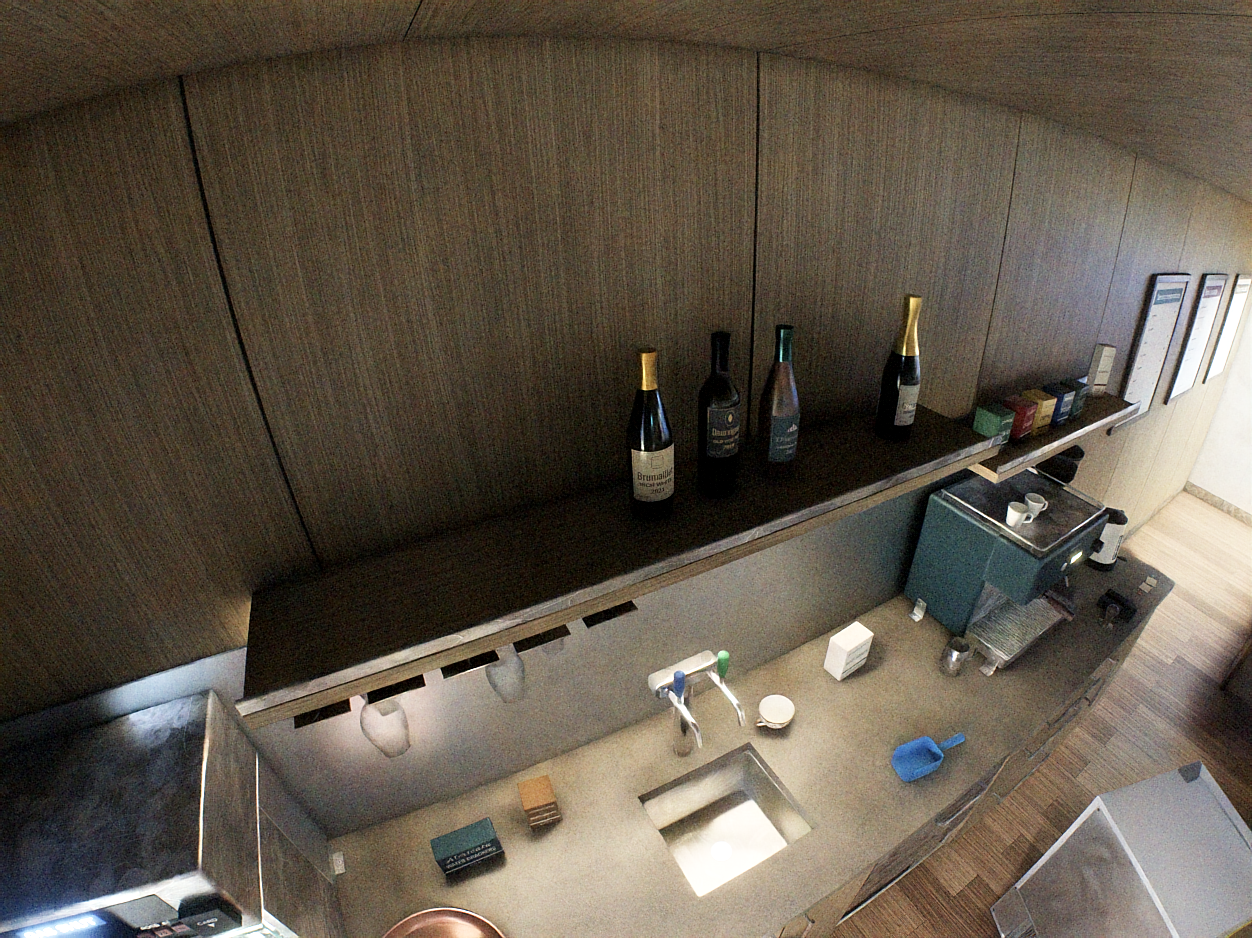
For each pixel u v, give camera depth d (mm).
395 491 946
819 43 759
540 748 1431
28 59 296
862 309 1254
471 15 558
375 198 718
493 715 1294
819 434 1305
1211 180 1808
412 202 745
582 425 1063
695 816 1546
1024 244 1437
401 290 799
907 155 1102
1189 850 1093
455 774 1331
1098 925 1201
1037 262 1507
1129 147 1455
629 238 929
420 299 820
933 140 1114
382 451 903
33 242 506
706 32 720
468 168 758
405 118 682
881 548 1751
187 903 632
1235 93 517
